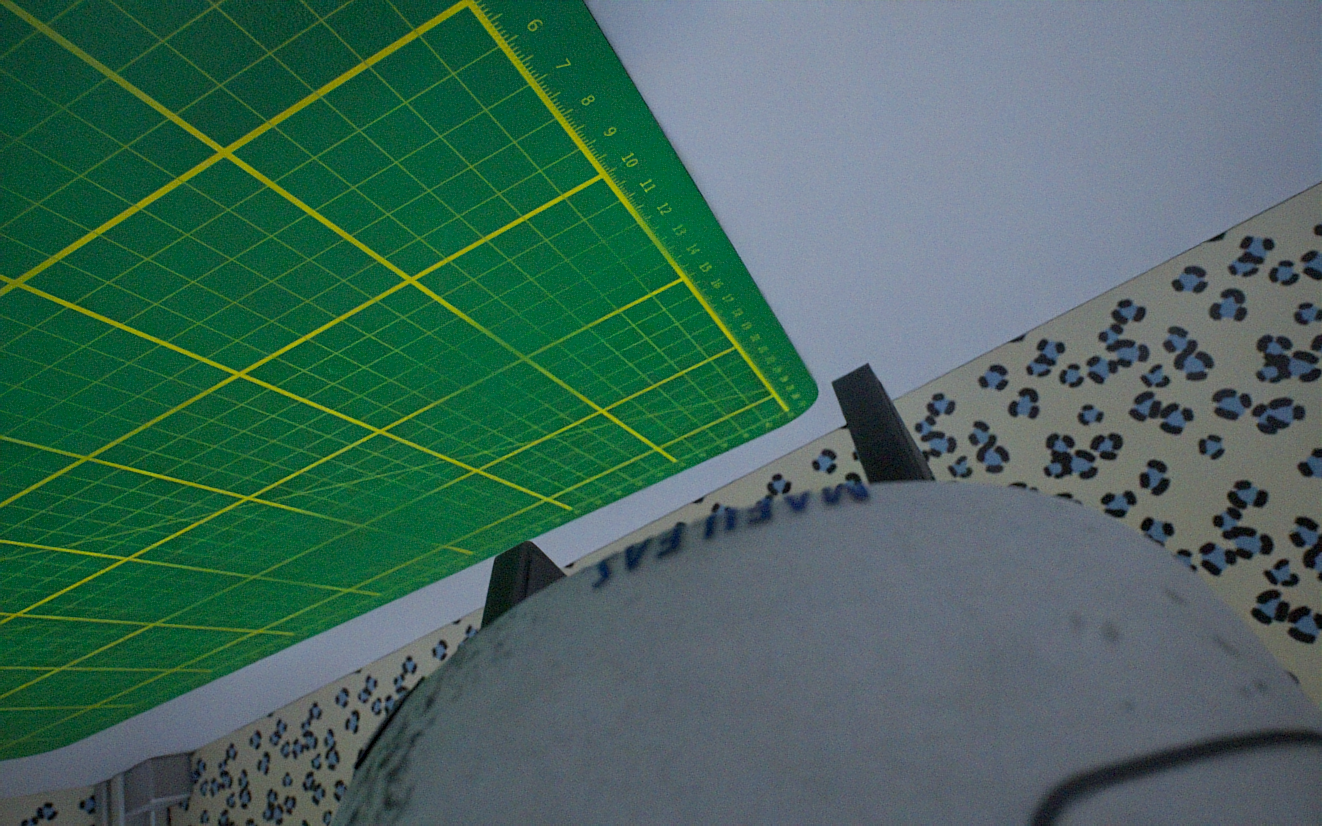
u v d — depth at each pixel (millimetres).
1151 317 318
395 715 60
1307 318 293
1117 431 315
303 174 147
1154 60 202
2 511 211
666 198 186
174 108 128
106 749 459
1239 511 289
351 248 168
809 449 374
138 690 376
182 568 276
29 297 152
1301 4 201
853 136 191
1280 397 291
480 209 170
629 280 210
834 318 271
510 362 226
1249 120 243
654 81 157
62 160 130
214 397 197
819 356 294
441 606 418
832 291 254
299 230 159
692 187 185
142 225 146
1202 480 297
